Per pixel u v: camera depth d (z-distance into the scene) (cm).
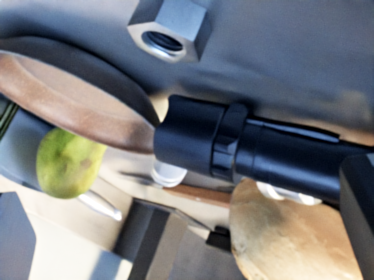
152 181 58.1
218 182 44.7
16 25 31.0
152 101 32.7
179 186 52.0
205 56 23.6
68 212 69.5
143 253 70.3
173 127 25.7
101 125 39.3
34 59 27.1
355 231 10.6
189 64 25.1
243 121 24.6
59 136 43.8
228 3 18.8
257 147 24.0
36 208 66.8
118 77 28.7
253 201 33.8
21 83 38.4
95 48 28.7
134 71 29.3
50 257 69.7
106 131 39.1
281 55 20.5
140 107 28.3
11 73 37.3
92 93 35.4
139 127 36.4
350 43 17.7
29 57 27.2
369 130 23.1
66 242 71.3
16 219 12.7
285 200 33.0
